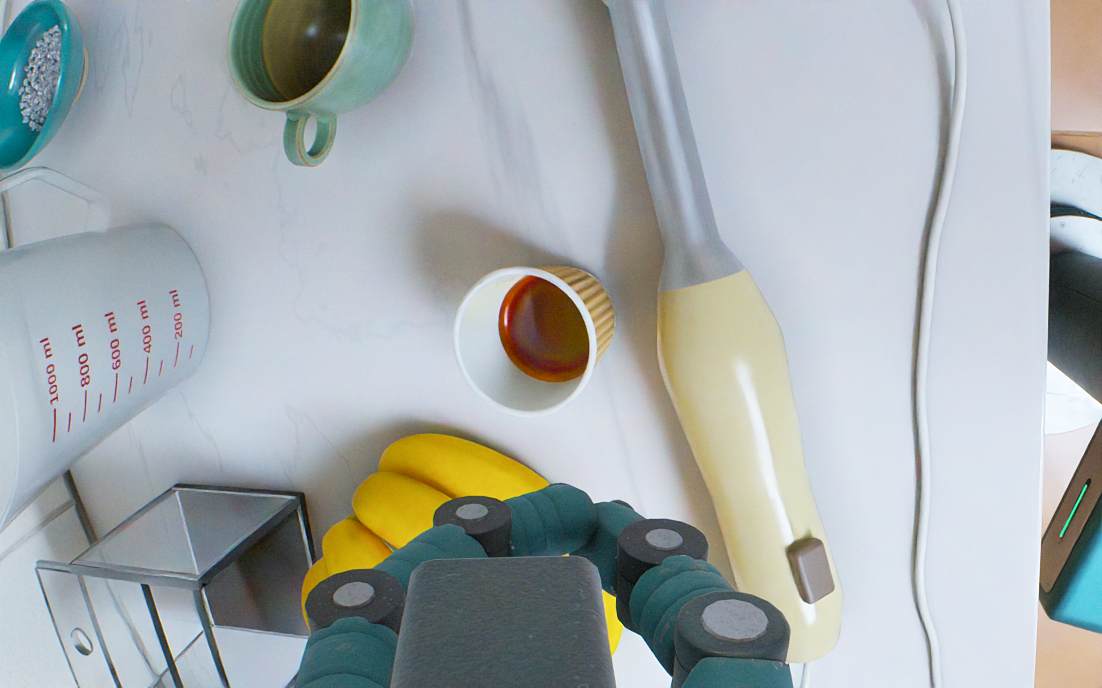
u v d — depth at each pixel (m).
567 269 0.291
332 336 0.297
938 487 0.394
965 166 0.311
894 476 0.387
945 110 0.297
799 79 0.281
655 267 0.314
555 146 0.277
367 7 0.185
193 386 0.288
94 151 0.202
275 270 0.273
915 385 0.363
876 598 0.424
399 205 0.274
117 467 0.295
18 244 0.204
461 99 0.257
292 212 0.261
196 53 0.201
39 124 0.167
